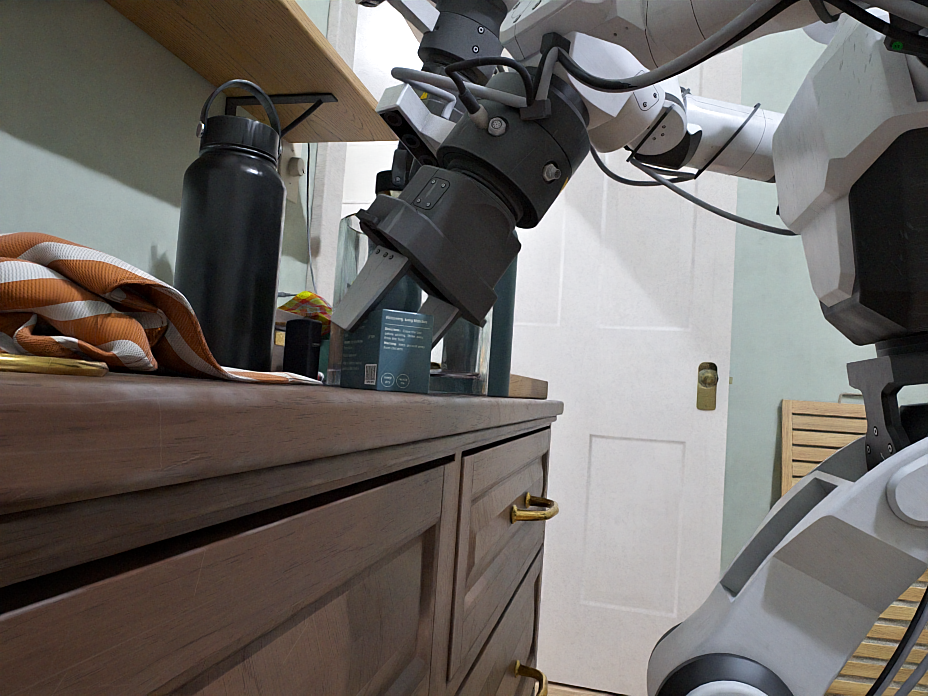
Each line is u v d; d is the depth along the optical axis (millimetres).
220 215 580
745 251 2158
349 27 1385
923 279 601
